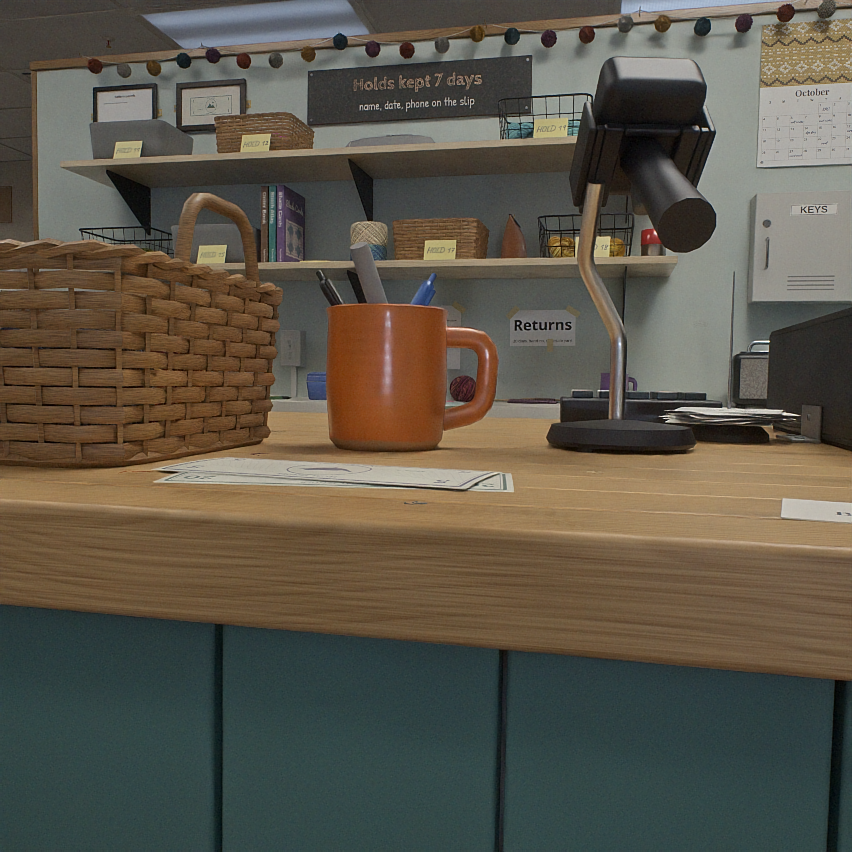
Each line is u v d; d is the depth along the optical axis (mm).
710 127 497
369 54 2463
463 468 419
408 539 257
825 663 232
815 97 2241
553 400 2432
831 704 277
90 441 388
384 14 4098
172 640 331
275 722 324
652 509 294
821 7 2176
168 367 427
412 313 498
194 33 4354
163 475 369
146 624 333
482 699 305
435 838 312
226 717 329
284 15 4118
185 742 332
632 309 2387
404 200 2520
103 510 282
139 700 336
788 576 233
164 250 2711
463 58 2456
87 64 2723
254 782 328
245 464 399
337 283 2583
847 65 2219
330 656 317
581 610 246
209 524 273
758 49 2272
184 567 275
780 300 2215
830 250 2181
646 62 493
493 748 305
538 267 2202
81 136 2756
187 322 439
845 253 2173
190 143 2579
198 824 333
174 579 277
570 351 2433
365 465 409
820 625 232
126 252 381
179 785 334
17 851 353
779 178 2279
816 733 278
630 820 294
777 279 2214
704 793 288
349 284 2575
